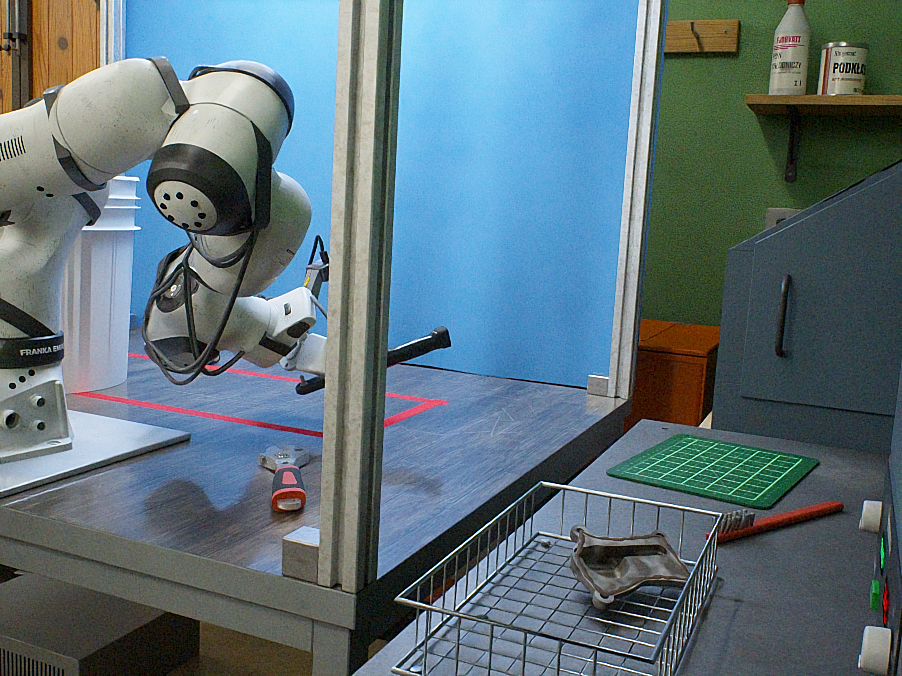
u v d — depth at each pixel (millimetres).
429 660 578
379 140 761
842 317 1195
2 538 999
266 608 864
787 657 609
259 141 986
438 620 634
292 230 1057
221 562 867
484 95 1831
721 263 2441
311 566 828
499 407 1591
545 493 1335
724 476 1015
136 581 927
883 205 1162
